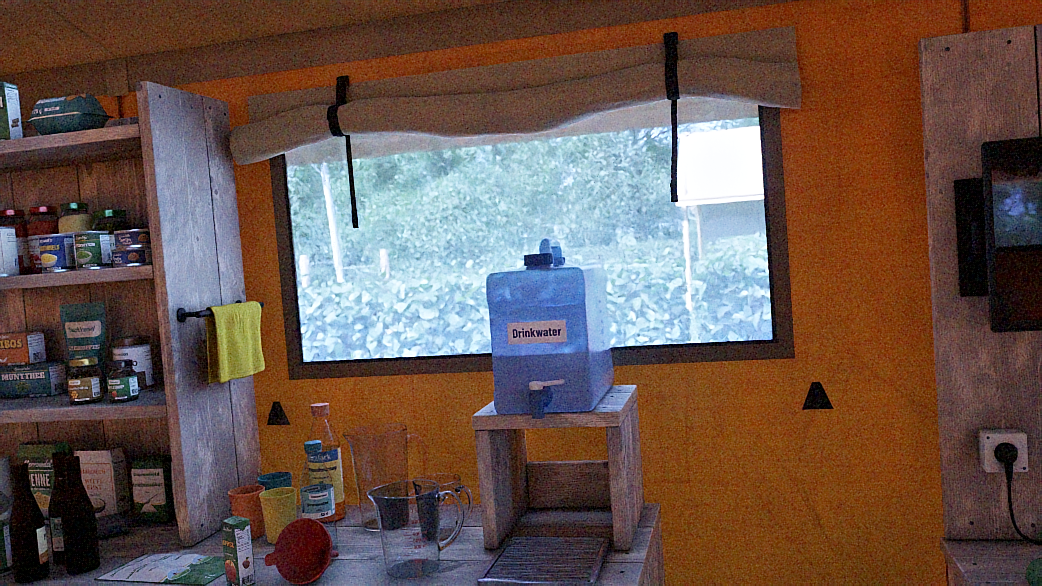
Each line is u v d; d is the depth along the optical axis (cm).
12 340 213.3
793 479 188.5
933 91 167.2
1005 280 155.7
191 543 184.8
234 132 204.2
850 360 184.3
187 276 189.1
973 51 165.1
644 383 194.9
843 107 181.4
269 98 210.8
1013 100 164.1
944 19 175.7
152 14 201.0
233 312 193.7
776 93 175.5
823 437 186.5
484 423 166.5
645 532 172.3
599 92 182.7
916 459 182.3
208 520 190.9
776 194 185.5
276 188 212.6
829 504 187.0
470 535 178.7
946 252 168.6
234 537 157.8
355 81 206.3
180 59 216.4
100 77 222.0
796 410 187.6
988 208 155.8
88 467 207.3
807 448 187.4
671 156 188.8
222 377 187.6
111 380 191.4
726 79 176.7
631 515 167.9
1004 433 164.4
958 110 166.4
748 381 189.6
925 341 180.5
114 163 215.3
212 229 199.2
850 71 180.6
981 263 166.7
